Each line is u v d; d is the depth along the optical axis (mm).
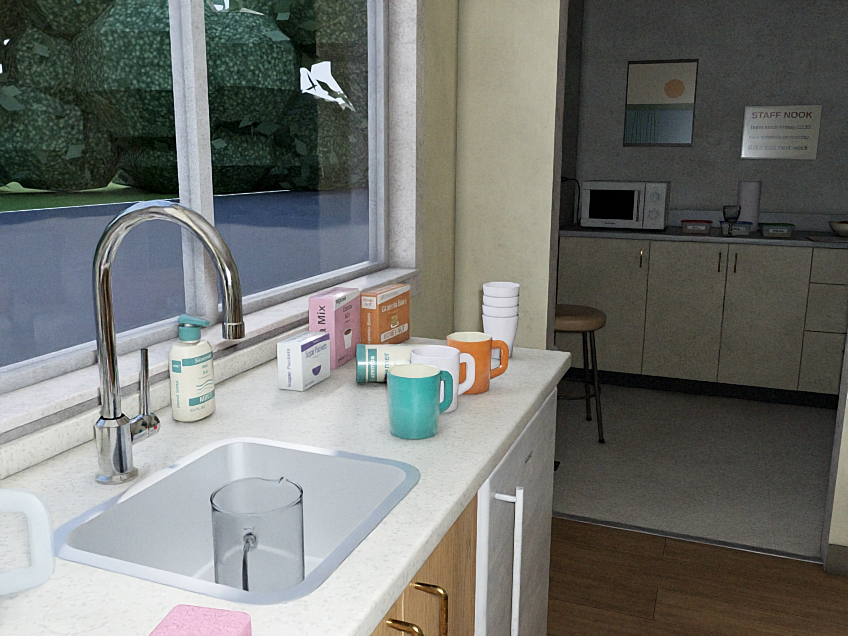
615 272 4282
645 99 4588
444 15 2445
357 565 784
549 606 2275
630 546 2629
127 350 1347
